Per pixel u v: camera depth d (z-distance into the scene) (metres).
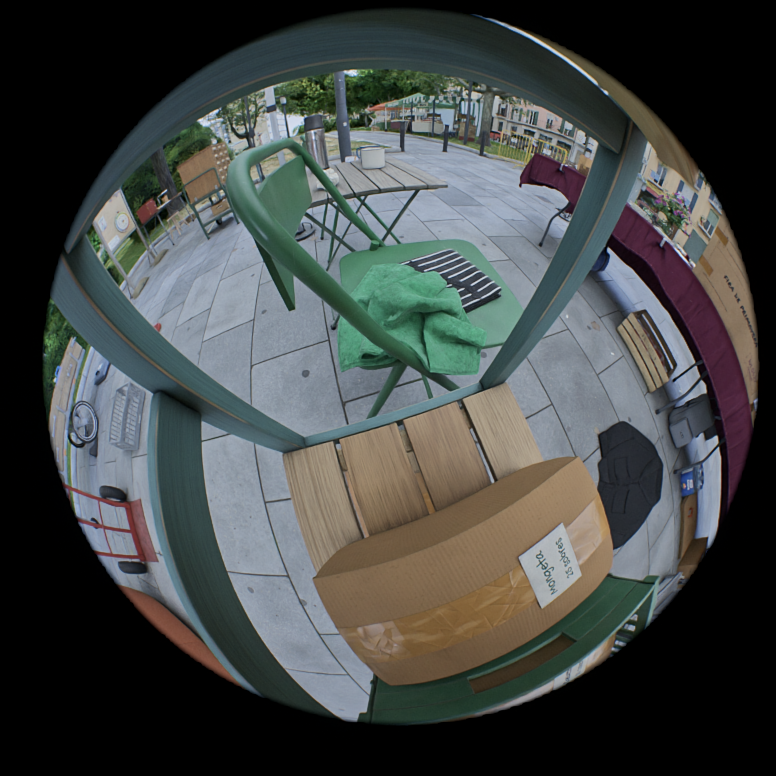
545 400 0.814
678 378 0.763
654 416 0.722
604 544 0.096
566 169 0.748
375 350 0.346
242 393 0.828
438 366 0.356
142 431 0.674
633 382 0.838
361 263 0.508
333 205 0.826
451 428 0.280
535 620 0.070
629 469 0.607
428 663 0.057
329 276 0.184
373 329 0.254
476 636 0.071
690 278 0.312
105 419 0.632
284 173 0.227
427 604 0.093
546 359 0.908
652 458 0.602
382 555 0.132
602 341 0.971
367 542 0.186
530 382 0.855
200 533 0.069
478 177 2.399
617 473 0.609
